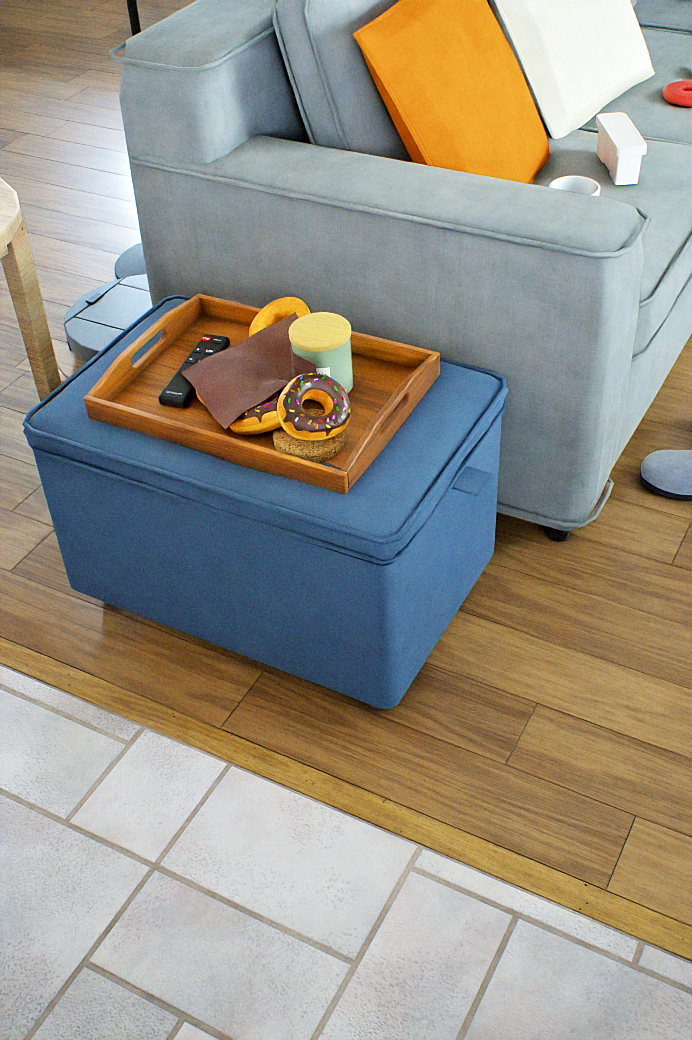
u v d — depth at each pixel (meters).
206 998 1.406
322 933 1.465
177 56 1.770
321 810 1.605
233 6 1.913
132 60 1.767
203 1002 1.402
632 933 1.447
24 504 2.140
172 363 1.743
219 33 1.822
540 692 1.748
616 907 1.475
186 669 1.813
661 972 1.408
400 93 1.769
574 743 1.674
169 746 1.700
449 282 1.722
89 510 1.721
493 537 1.873
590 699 1.734
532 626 1.853
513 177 1.934
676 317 2.109
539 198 1.682
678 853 1.530
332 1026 1.374
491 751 1.669
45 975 1.437
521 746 1.673
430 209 1.676
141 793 1.639
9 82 3.805
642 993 1.388
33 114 3.585
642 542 1.992
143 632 1.878
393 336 1.834
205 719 1.736
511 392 1.789
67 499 1.732
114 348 1.803
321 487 1.513
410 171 1.758
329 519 1.479
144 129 1.845
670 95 2.320
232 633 1.735
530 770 1.641
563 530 1.917
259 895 1.509
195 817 1.605
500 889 1.501
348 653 1.625
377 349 1.709
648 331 1.836
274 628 1.675
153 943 1.464
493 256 1.659
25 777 1.668
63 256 2.870
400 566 1.509
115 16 4.280
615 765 1.641
